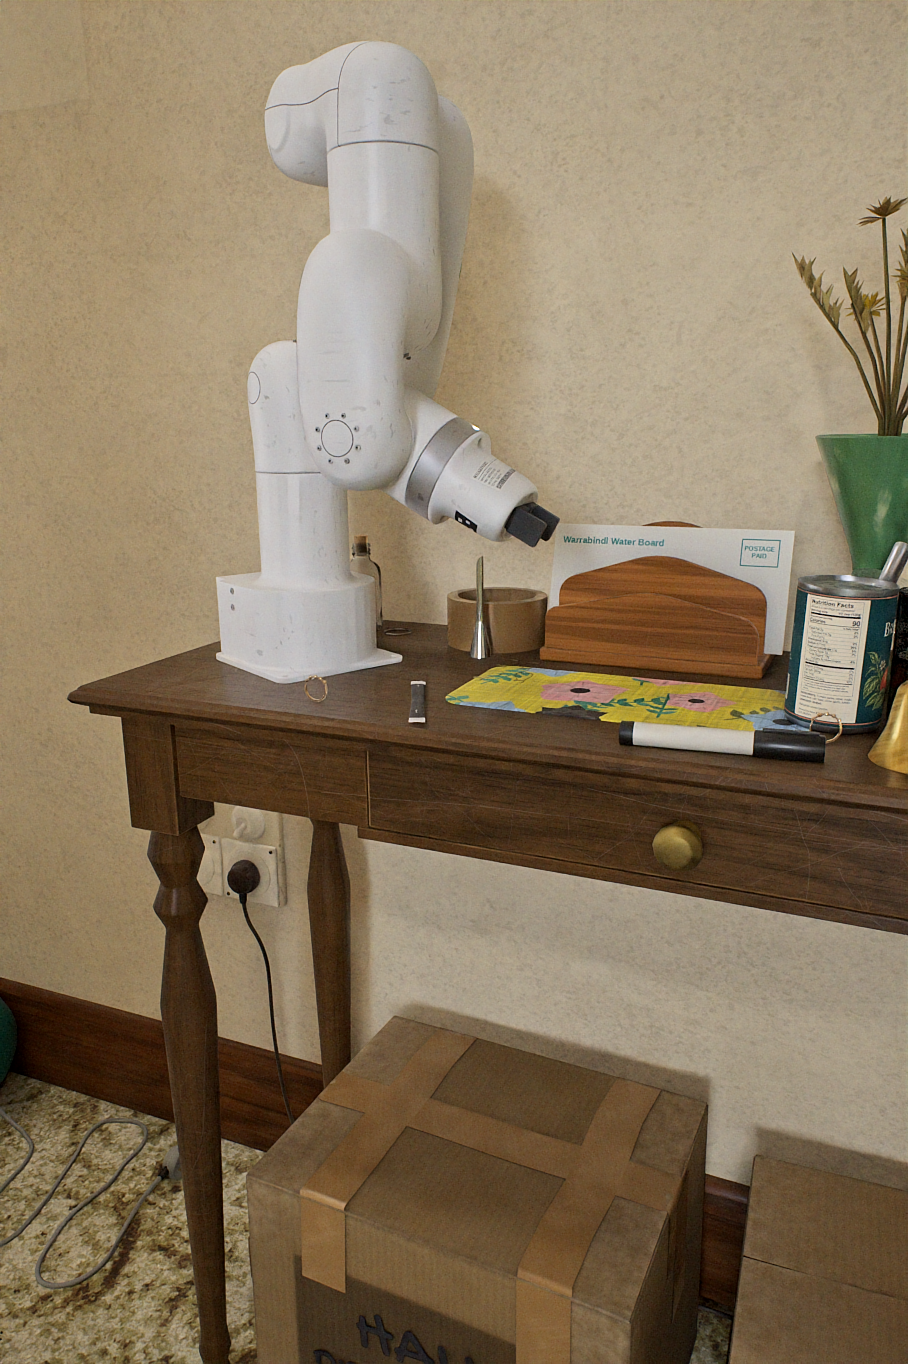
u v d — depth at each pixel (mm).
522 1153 991
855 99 869
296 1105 1381
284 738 789
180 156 1137
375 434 689
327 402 690
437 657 950
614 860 723
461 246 857
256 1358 1120
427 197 707
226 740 843
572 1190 944
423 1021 1286
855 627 688
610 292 985
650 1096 1071
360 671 900
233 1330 1154
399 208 696
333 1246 939
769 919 1070
